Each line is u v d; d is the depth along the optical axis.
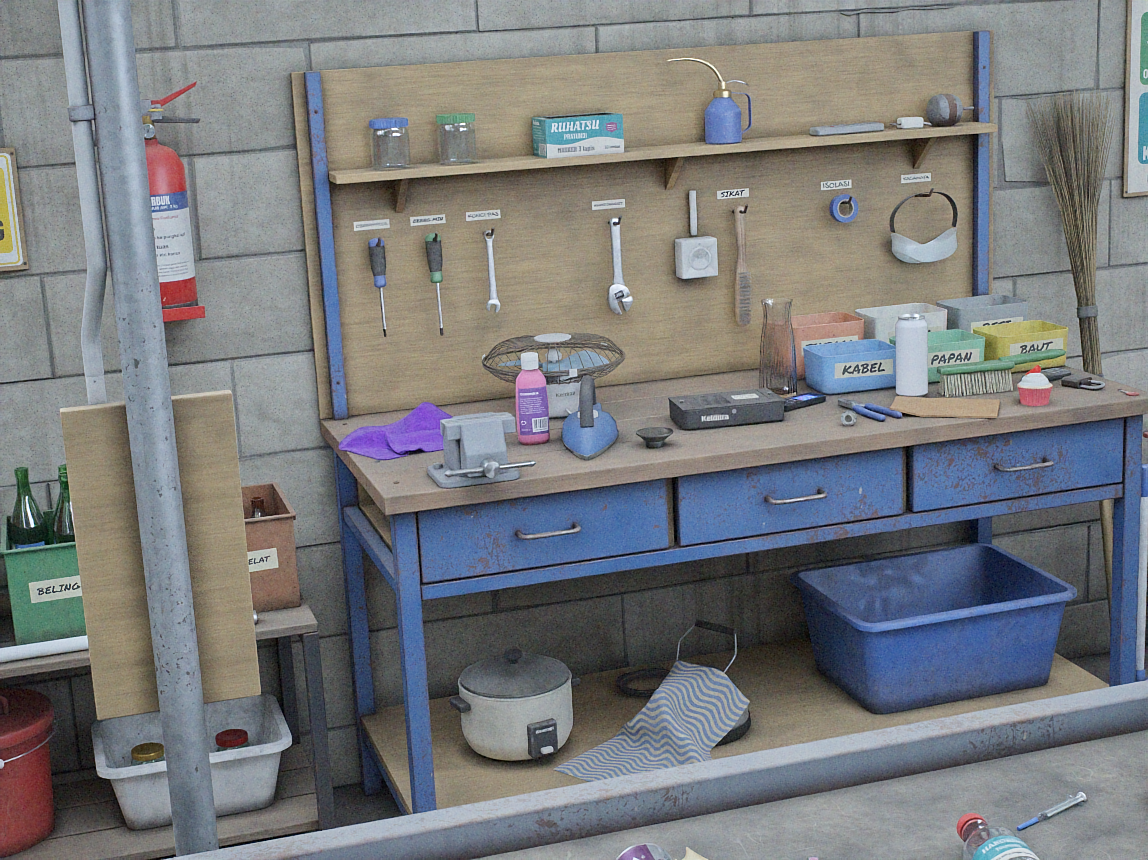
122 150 1.795
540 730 3.565
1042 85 4.151
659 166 3.883
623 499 3.338
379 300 3.759
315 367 3.758
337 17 3.632
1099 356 4.160
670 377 3.997
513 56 3.759
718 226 3.954
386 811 3.869
